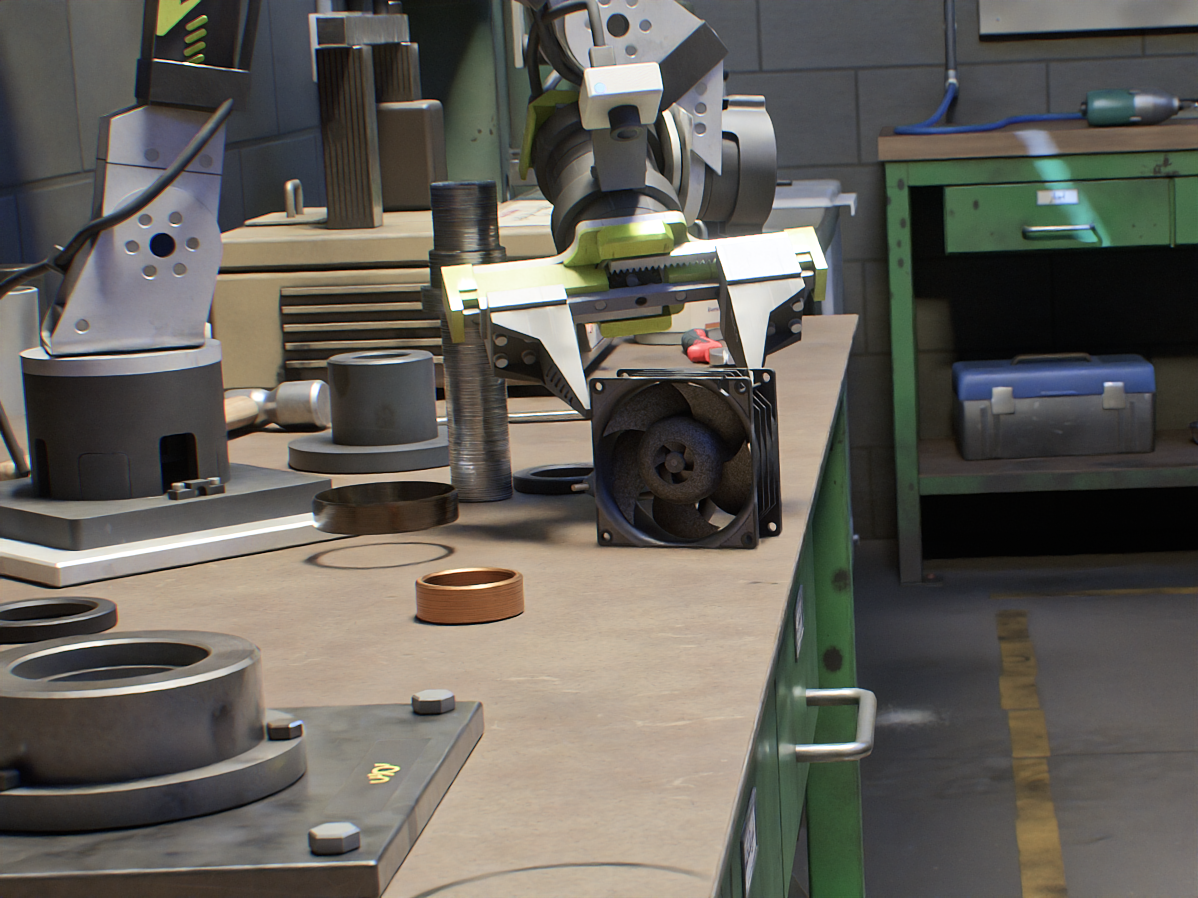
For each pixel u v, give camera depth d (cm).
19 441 184.6
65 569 134.9
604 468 140.3
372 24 204.1
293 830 88.1
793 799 154.6
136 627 125.4
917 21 619.1
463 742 99.6
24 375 144.1
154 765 90.4
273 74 345.9
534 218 203.1
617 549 139.2
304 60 363.0
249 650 94.4
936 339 630.2
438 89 260.3
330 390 169.2
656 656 115.6
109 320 142.4
